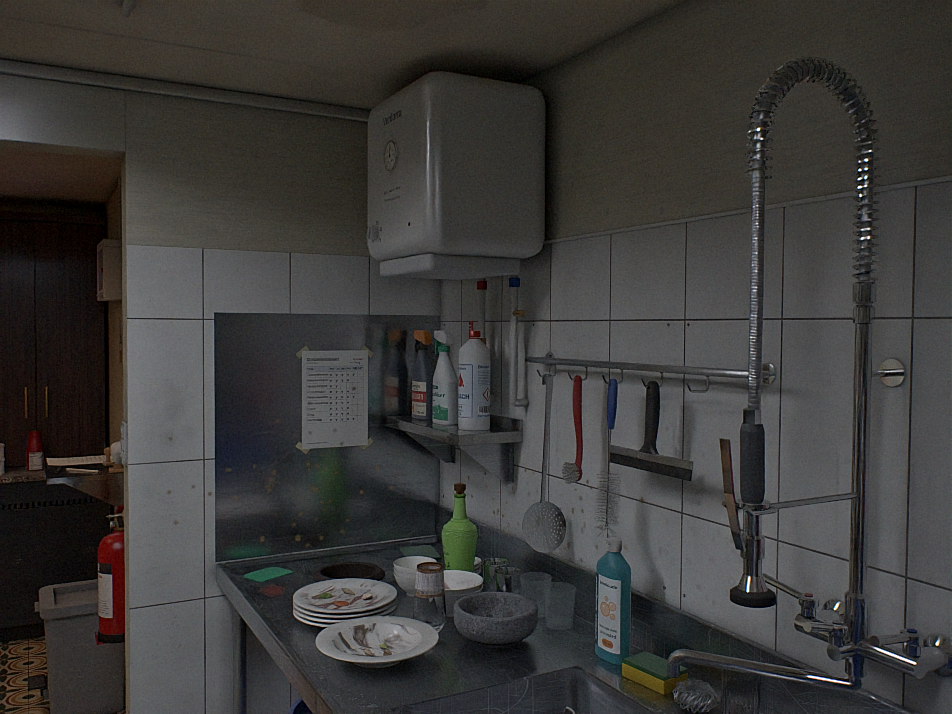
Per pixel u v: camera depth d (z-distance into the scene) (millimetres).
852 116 1231
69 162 3418
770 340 1511
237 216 2395
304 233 2490
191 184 2331
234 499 2416
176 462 2336
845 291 1372
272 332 2452
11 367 4274
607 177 1932
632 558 1864
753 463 1144
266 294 2440
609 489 1799
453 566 2143
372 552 2585
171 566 2339
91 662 3330
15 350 4280
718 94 1620
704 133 1655
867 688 1344
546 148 2156
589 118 1991
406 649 1780
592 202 1984
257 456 2444
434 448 2620
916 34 1260
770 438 1514
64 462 3510
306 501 2519
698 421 1676
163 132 2292
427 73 1988
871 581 1336
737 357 1582
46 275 4336
